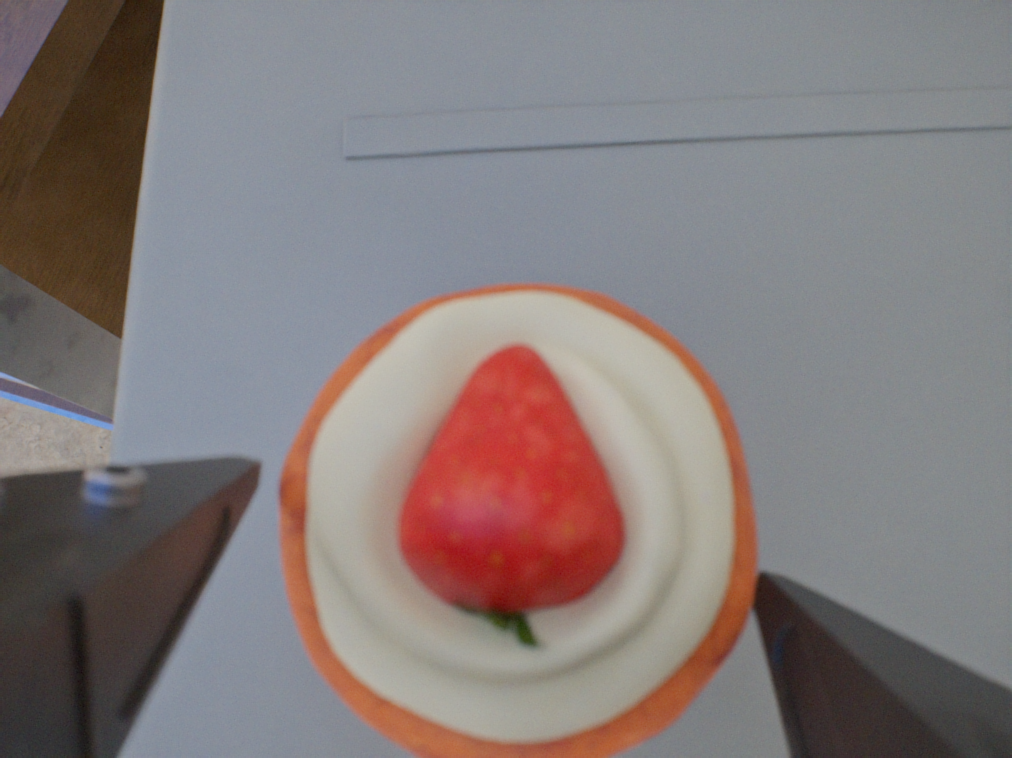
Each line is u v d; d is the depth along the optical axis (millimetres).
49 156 713
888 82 181
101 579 60
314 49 187
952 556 148
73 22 425
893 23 186
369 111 181
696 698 142
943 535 150
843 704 85
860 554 149
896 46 184
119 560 64
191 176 177
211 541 92
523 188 174
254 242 171
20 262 680
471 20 189
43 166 710
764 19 187
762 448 155
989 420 156
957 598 146
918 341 162
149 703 143
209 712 142
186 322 166
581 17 188
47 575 61
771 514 151
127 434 159
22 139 412
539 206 173
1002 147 175
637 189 174
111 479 76
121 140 717
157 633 80
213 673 144
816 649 93
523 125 178
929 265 167
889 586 147
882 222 170
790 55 184
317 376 162
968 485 152
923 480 153
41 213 695
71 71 434
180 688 144
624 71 183
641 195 173
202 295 168
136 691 77
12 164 410
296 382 161
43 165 710
